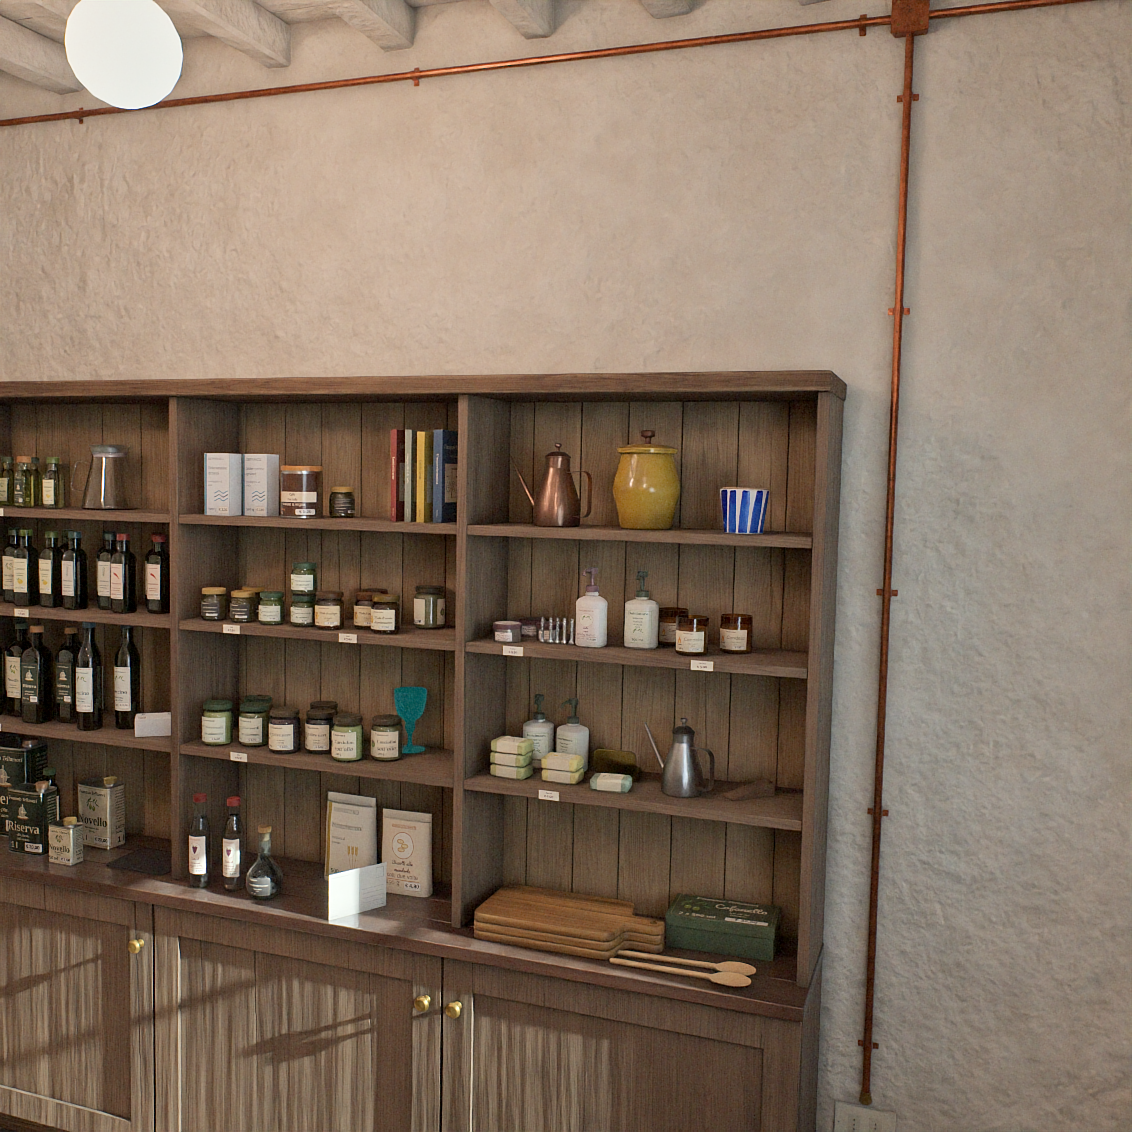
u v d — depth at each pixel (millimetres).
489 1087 2422
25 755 3027
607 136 2538
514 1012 2390
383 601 2538
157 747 2763
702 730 2530
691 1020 2246
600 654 2349
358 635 2546
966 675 2346
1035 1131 2356
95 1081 2805
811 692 2197
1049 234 2239
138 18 1841
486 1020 2415
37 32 2880
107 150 3016
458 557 2442
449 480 2540
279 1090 2613
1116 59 2178
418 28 2681
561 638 2505
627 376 2265
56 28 2598
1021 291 2263
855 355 2382
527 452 2634
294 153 2820
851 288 2376
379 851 2841
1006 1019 2361
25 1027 2875
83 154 3045
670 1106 2282
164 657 3035
